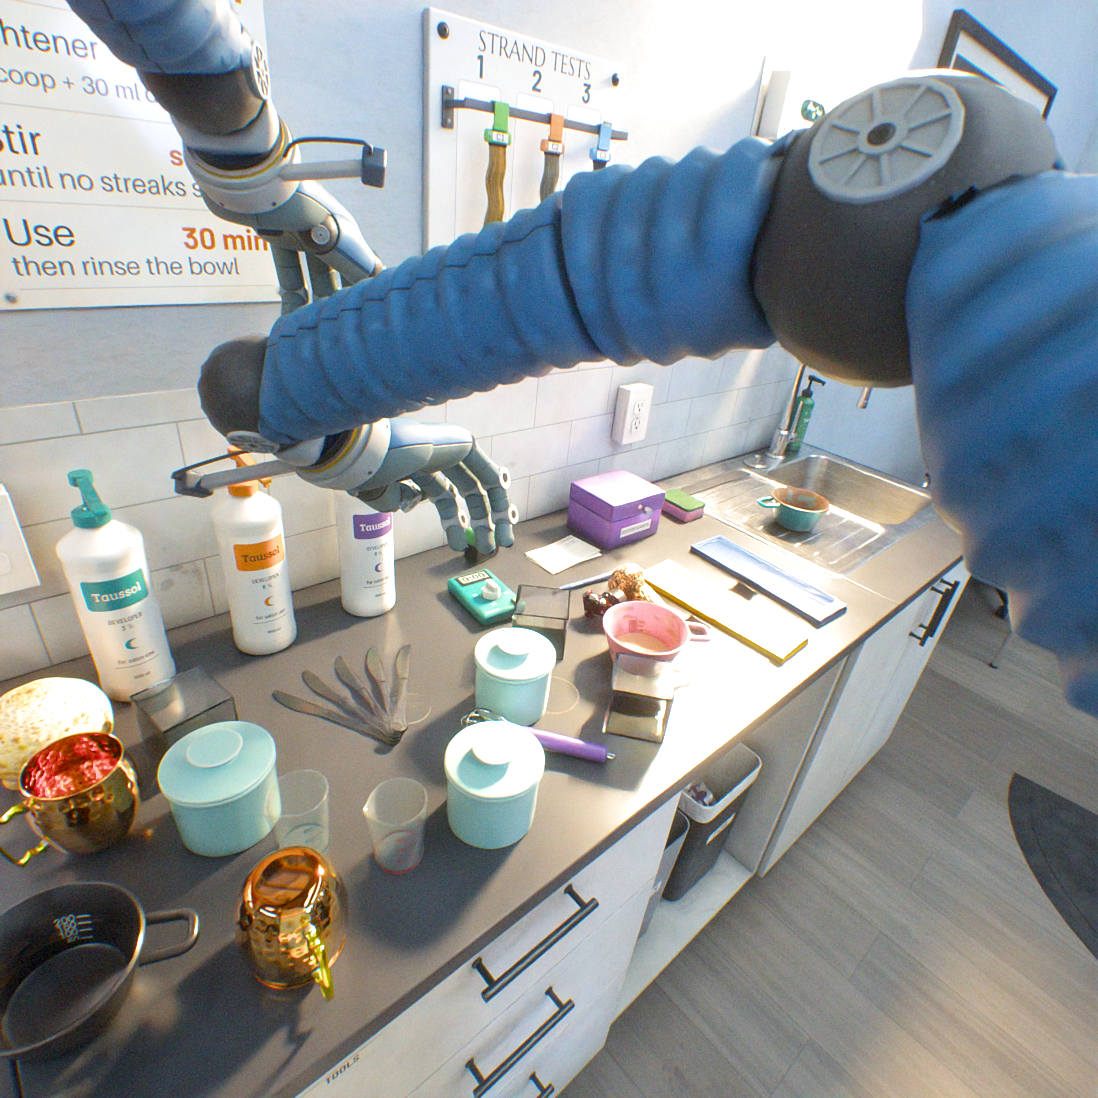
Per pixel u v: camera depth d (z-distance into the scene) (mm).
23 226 628
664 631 986
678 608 1102
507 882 639
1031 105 206
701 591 1155
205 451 838
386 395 380
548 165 931
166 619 901
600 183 280
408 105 826
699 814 1297
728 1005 1409
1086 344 160
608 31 971
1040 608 174
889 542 1415
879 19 1400
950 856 1810
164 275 726
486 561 1167
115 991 466
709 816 1300
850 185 206
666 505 1425
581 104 976
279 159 512
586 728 834
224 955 552
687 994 1421
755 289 262
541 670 791
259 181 509
